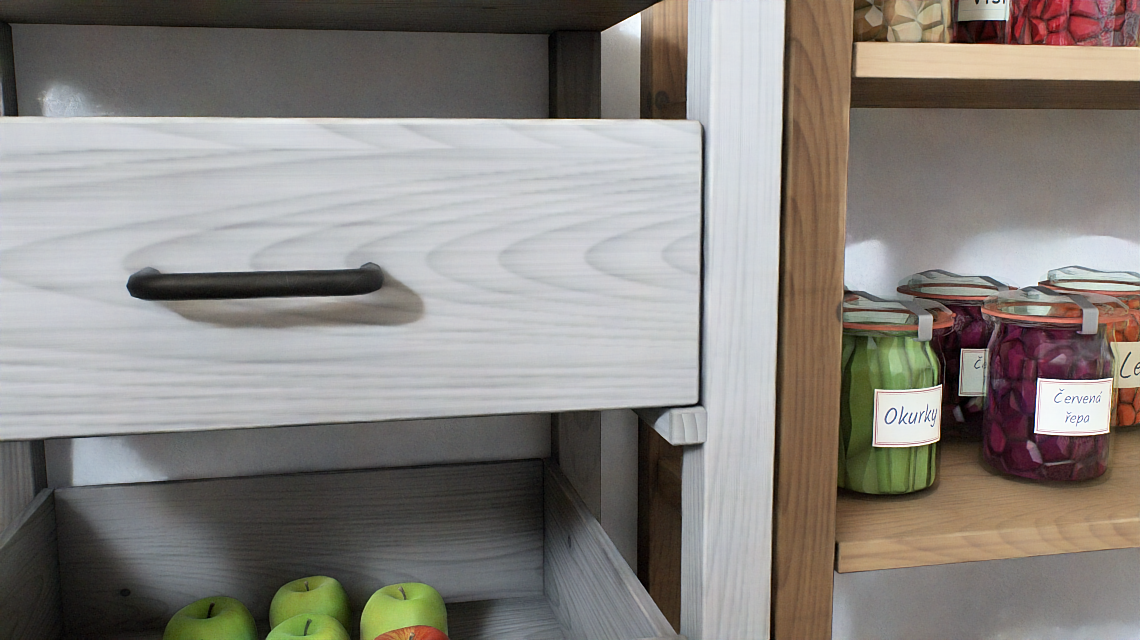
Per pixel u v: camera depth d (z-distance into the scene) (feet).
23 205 1.545
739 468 1.838
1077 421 2.589
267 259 1.626
